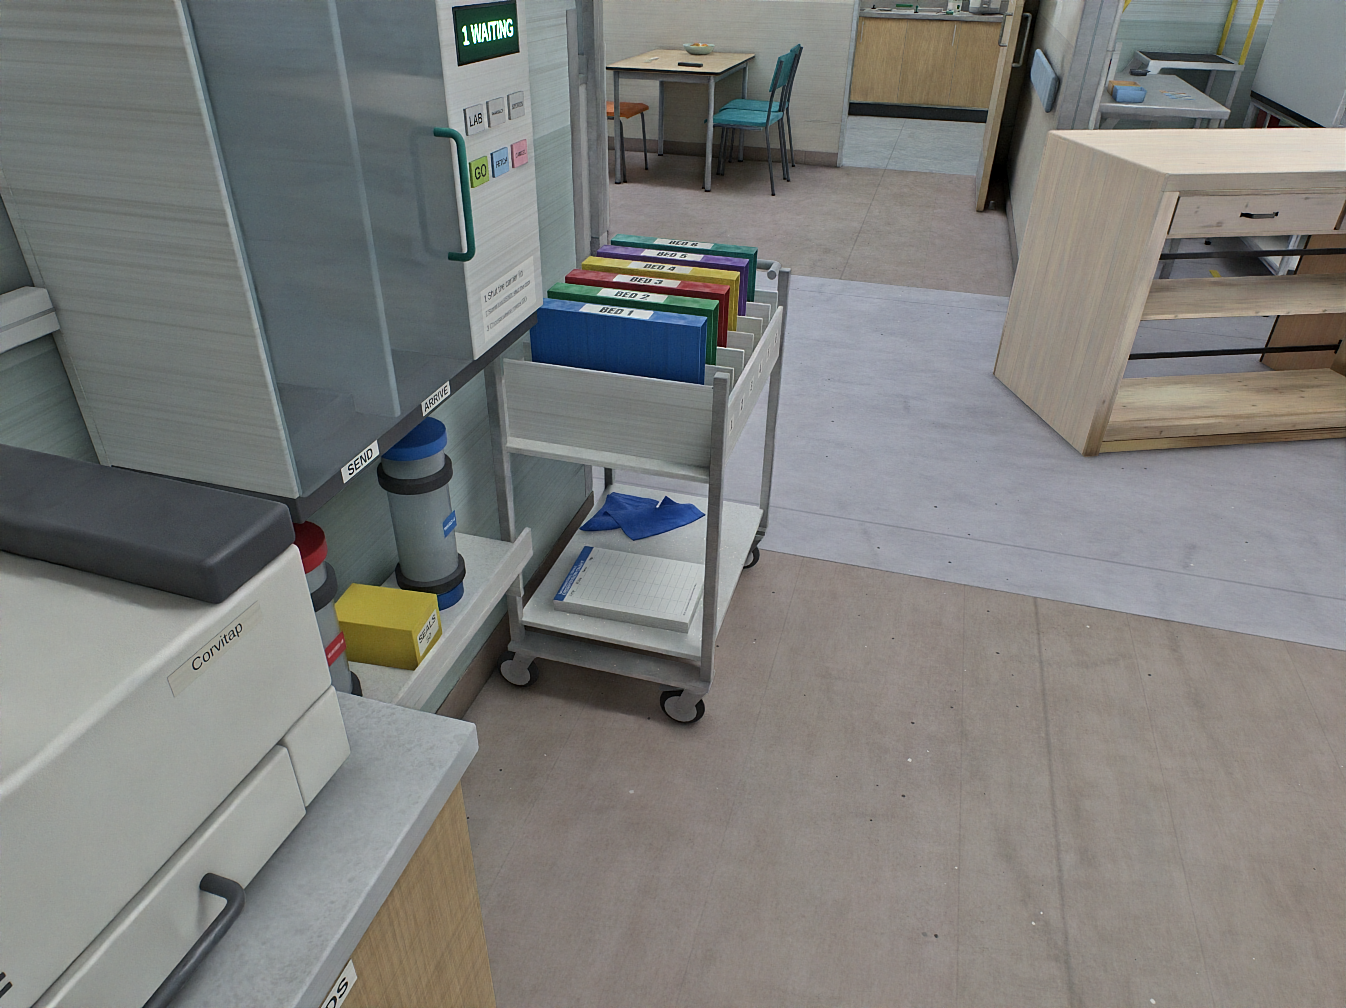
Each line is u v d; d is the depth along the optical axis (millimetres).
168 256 784
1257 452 3033
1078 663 2122
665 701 1906
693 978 1461
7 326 799
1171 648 2173
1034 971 1481
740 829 1708
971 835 1706
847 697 2013
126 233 783
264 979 534
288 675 572
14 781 402
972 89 8443
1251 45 5214
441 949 771
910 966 1485
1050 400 3162
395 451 1307
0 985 412
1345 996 1454
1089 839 1703
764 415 3207
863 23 8379
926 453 2987
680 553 2129
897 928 1542
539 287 1352
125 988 481
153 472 931
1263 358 3687
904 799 1775
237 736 536
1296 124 4148
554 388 1632
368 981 651
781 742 1896
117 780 456
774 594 2326
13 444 852
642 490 2369
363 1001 648
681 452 1626
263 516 530
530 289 1321
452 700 1876
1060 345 3080
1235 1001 1444
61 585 519
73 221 793
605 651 1912
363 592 1383
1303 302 2882
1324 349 3325
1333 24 3865
